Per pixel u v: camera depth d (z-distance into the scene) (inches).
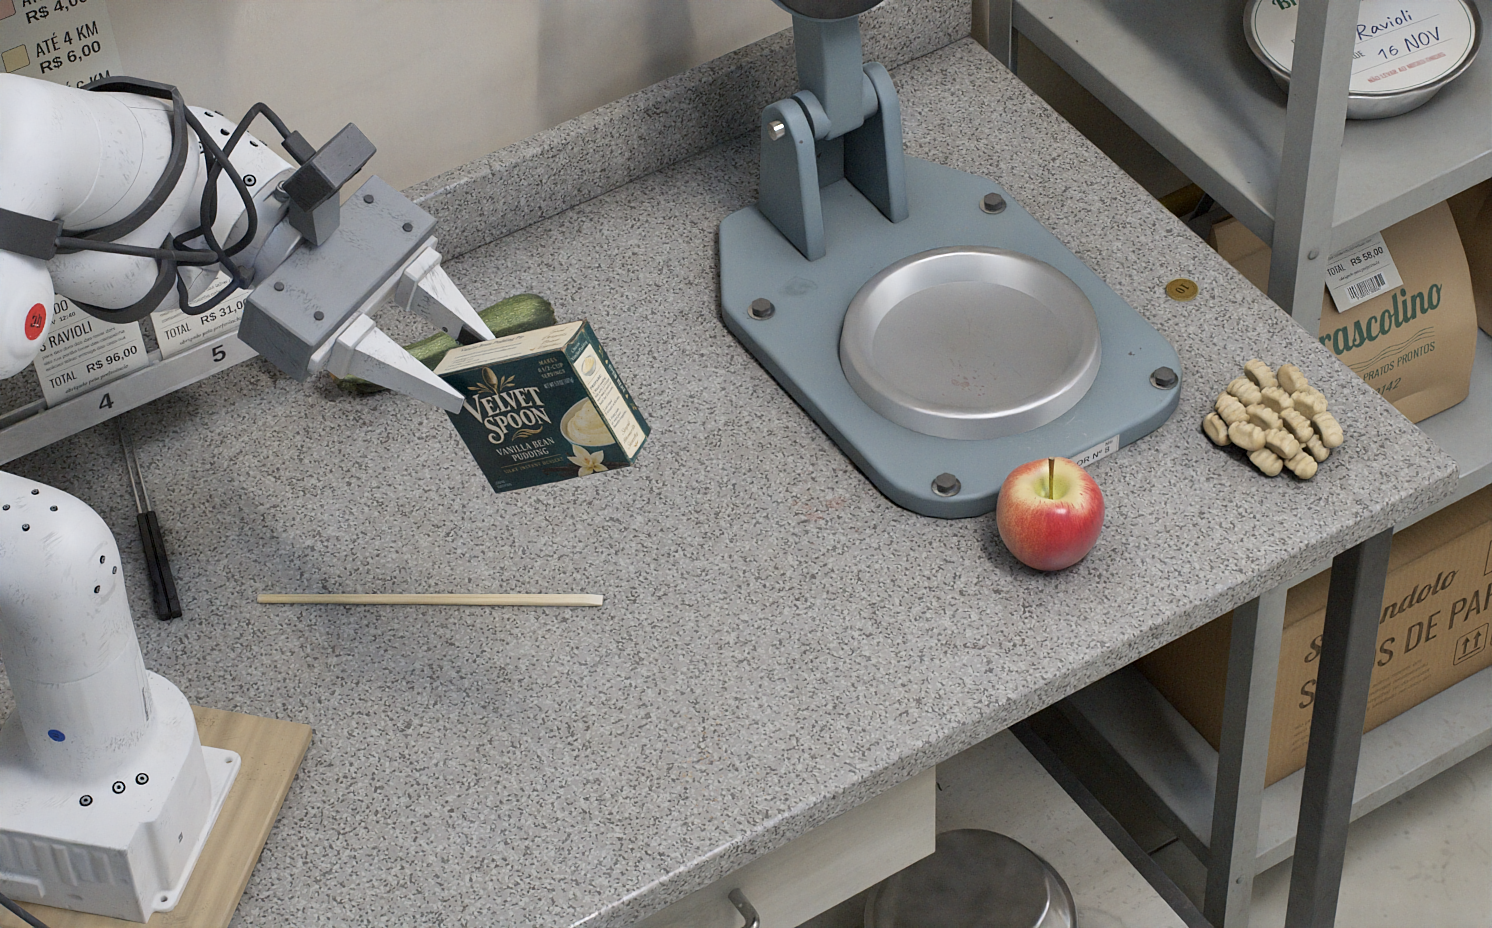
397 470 89.32
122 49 88.81
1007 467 87.12
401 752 81.98
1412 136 95.84
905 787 84.37
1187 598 84.56
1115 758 118.30
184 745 77.98
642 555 86.56
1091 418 88.34
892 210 94.28
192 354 86.70
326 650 84.61
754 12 101.37
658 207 96.92
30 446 85.53
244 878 78.86
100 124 68.76
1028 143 98.30
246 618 85.56
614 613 85.08
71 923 77.98
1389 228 104.23
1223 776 110.87
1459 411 108.08
